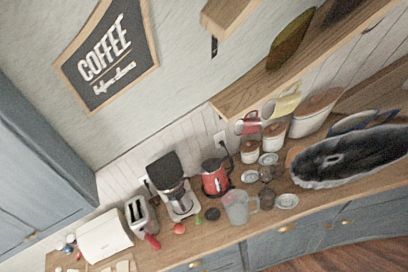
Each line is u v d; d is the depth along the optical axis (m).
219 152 1.416
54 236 1.814
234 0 0.788
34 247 1.889
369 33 1.140
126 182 1.475
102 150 1.259
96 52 0.879
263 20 0.970
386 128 1.047
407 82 1.182
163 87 1.043
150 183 1.517
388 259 1.601
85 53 0.875
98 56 0.889
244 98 1.001
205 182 1.307
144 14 0.840
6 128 0.771
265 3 0.945
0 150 0.839
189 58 0.972
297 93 1.014
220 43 0.966
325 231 1.371
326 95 1.170
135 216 1.393
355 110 1.213
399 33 1.187
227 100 1.051
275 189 1.208
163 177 1.202
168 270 1.431
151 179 1.243
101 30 0.841
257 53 1.033
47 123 1.055
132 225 1.373
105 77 0.950
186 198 1.298
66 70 0.905
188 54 0.961
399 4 1.114
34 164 0.908
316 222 1.252
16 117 0.816
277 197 1.161
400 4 1.115
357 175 1.002
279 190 1.195
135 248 1.514
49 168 0.937
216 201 1.362
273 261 1.682
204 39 0.942
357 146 1.107
